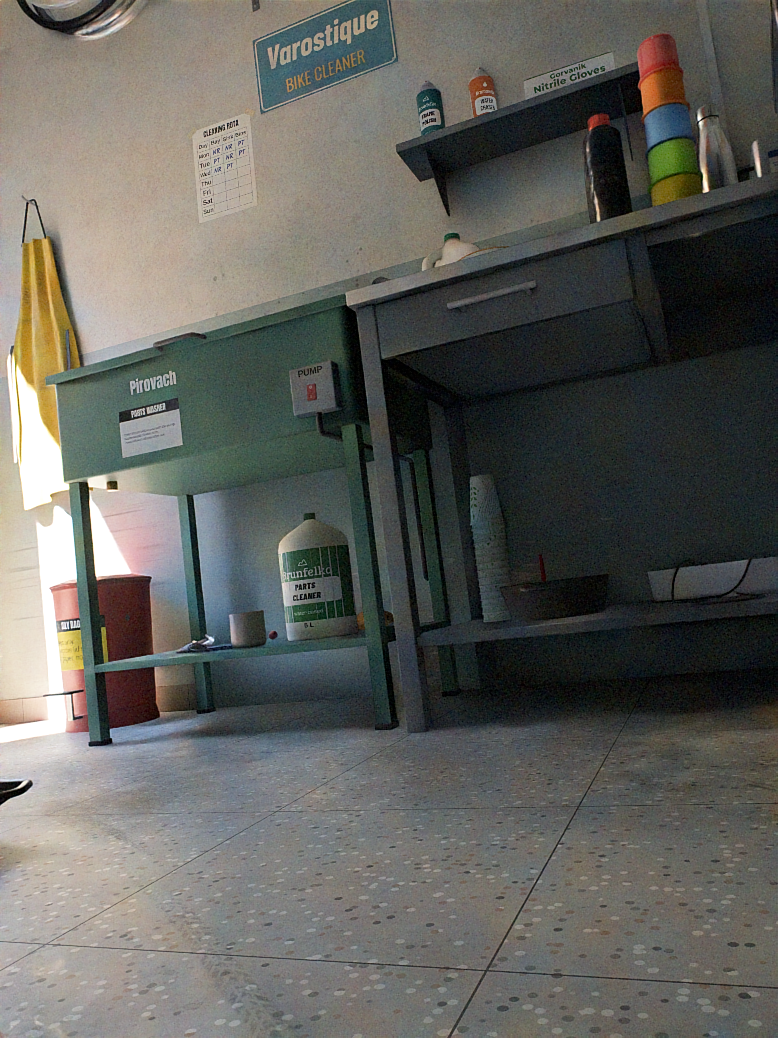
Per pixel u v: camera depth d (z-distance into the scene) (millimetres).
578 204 2068
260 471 2137
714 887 658
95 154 2684
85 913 777
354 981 571
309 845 909
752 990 496
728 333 1870
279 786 1232
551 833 847
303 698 2300
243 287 2440
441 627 2007
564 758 1186
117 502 2582
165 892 810
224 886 806
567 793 994
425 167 2158
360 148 2312
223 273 2470
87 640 1934
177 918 735
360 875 790
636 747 1201
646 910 630
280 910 723
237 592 2399
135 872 888
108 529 2591
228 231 2470
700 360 1940
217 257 2481
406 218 2248
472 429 2147
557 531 2050
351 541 2266
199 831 1027
